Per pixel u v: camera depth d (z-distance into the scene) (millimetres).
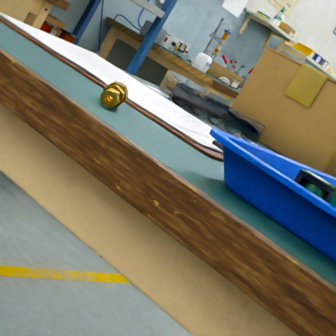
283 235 493
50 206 588
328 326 418
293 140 1158
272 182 520
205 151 665
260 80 1201
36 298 2150
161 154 534
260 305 442
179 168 519
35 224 2742
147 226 538
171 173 488
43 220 2833
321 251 507
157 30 3451
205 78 3468
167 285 522
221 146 729
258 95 1199
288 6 5004
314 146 1139
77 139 532
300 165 691
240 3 4602
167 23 4216
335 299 418
